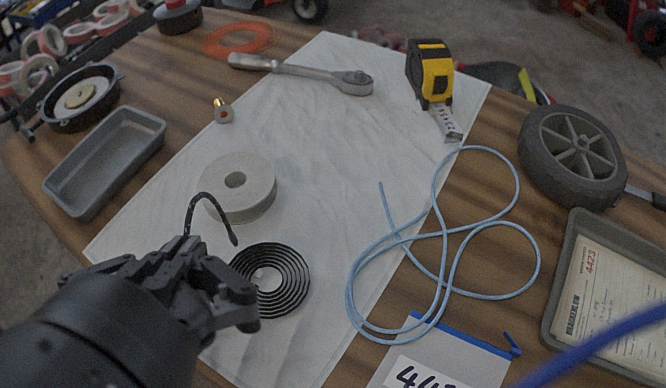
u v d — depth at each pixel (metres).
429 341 0.363
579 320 0.352
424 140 0.541
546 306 0.375
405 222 0.455
